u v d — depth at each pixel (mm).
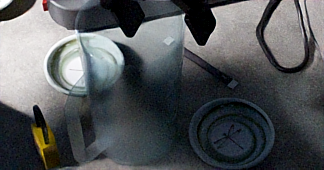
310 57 985
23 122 927
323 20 960
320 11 963
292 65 978
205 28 725
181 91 954
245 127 912
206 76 967
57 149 904
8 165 892
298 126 923
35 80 964
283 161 895
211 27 731
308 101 945
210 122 914
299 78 965
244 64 979
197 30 724
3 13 1029
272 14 1028
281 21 1021
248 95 950
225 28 1014
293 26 1016
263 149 886
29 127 923
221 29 1013
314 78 965
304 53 983
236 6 1037
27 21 1021
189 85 959
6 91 954
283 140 912
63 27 1015
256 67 976
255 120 912
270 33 1009
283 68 967
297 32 1010
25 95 950
